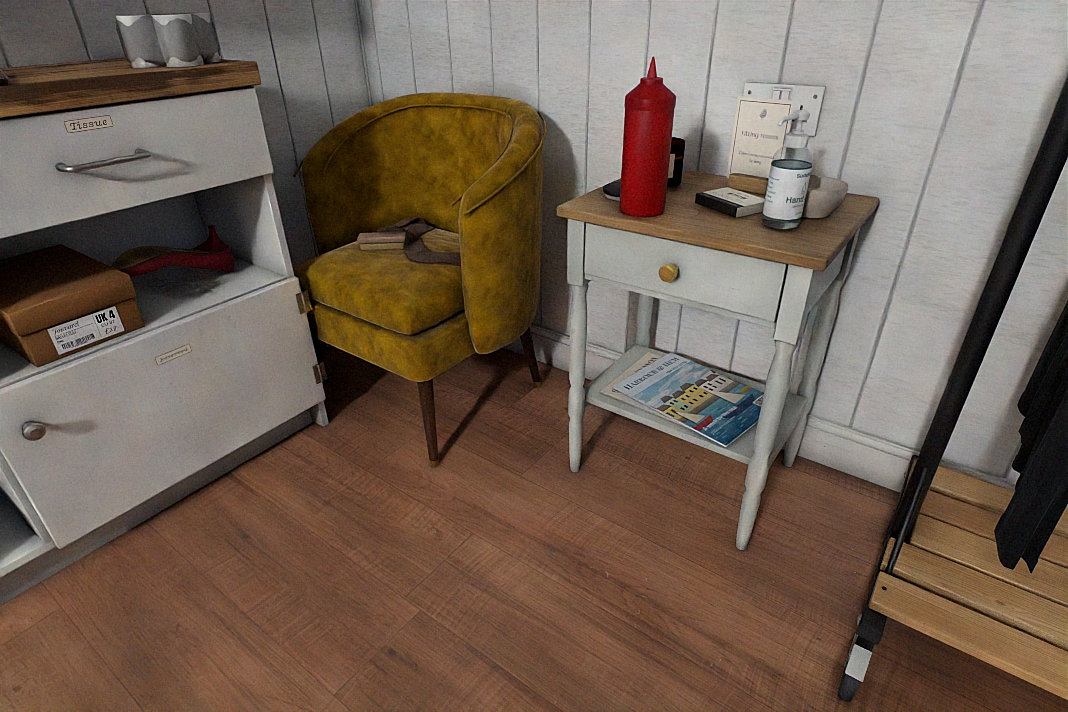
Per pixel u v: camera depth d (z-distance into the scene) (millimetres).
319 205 1502
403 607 1101
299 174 1697
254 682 986
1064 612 879
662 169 994
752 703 940
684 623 1061
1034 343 1075
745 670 986
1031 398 970
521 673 989
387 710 943
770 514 1277
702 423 1203
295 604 1111
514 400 1655
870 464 1337
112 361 1100
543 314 1760
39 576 1162
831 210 993
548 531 1249
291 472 1422
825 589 1115
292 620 1083
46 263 1169
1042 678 797
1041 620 868
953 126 1016
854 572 1146
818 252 875
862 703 936
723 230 963
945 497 1080
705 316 1446
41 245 1250
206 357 1242
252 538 1250
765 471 1086
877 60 1041
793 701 941
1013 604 892
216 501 1345
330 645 1039
